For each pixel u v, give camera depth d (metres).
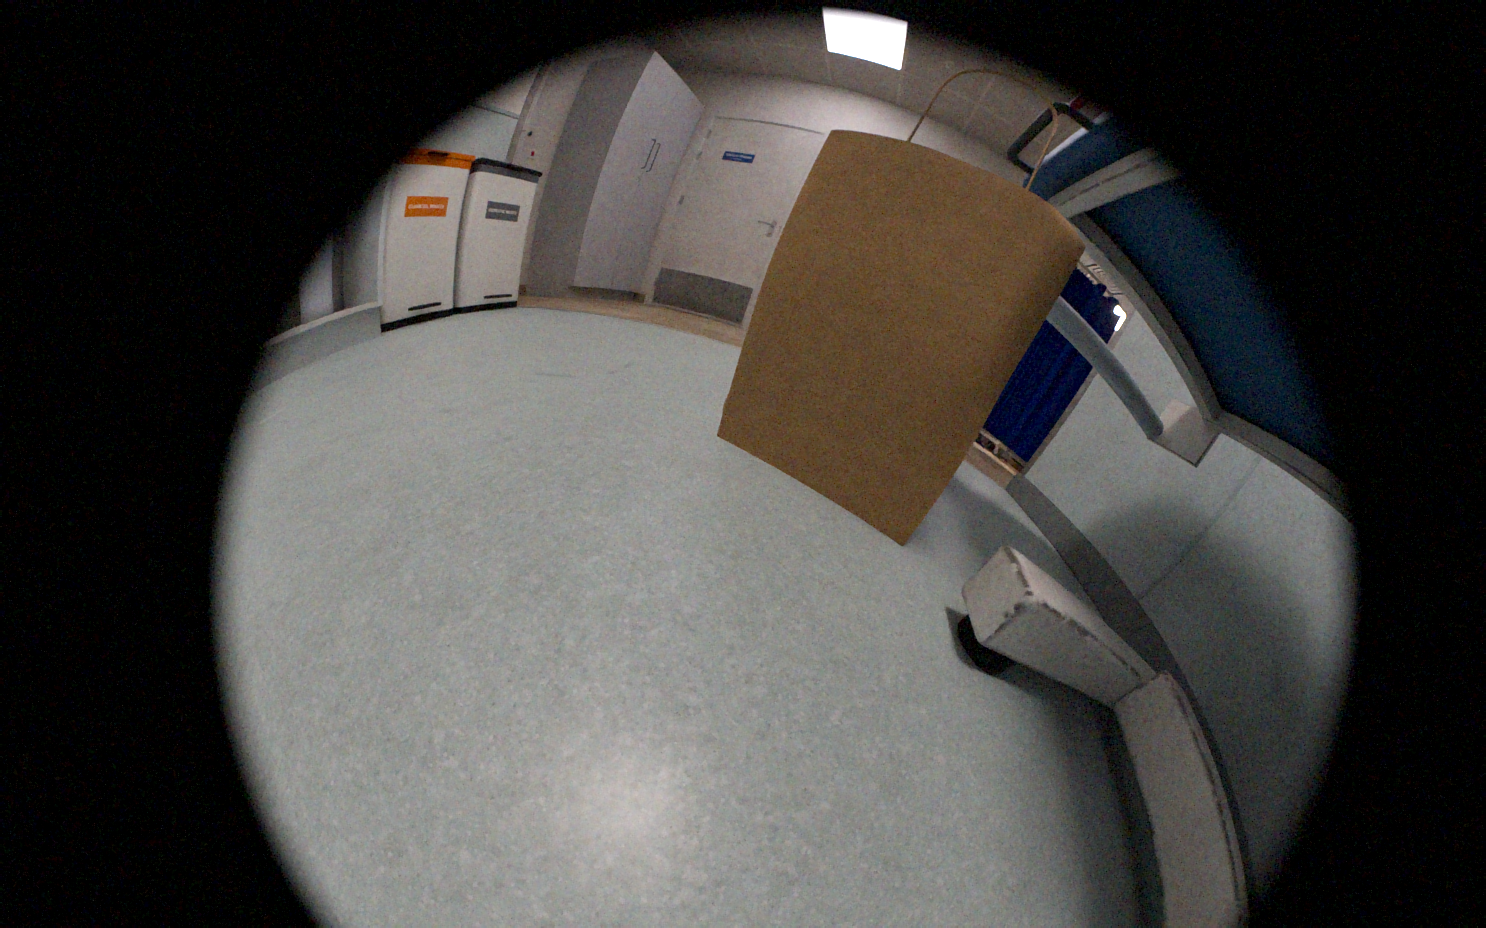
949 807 0.121
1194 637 0.294
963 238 0.111
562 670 0.103
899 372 0.191
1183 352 0.163
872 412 0.220
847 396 0.221
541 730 0.085
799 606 0.176
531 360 0.309
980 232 0.103
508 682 0.089
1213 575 0.270
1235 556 0.219
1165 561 0.396
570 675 0.103
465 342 0.315
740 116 0.783
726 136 0.951
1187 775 0.096
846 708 0.142
